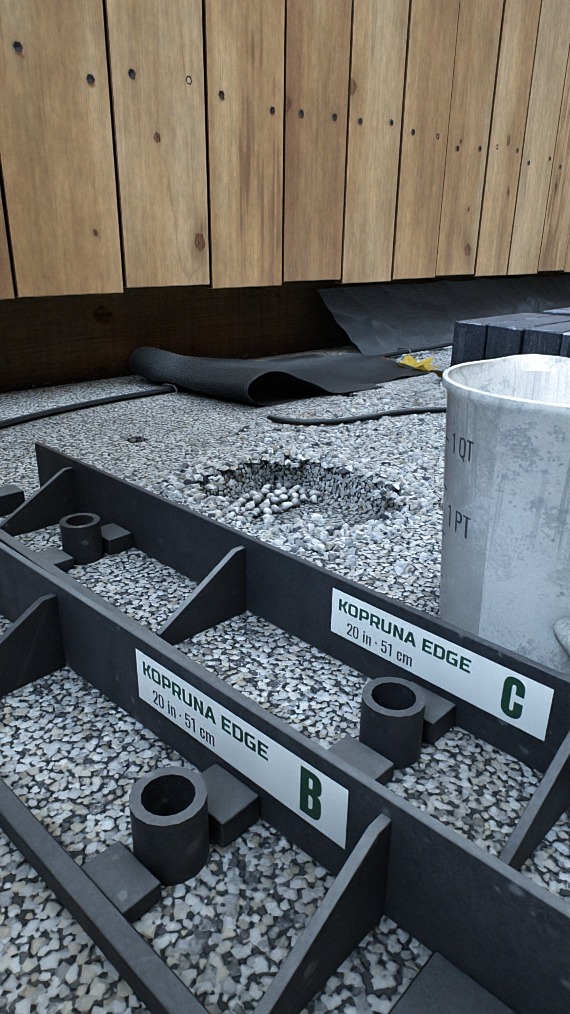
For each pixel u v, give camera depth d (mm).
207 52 857
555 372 379
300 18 942
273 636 355
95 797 251
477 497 310
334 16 981
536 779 262
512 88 1327
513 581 309
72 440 698
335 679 321
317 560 441
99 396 896
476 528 316
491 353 1046
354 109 1057
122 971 187
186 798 229
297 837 229
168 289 1056
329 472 631
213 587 355
